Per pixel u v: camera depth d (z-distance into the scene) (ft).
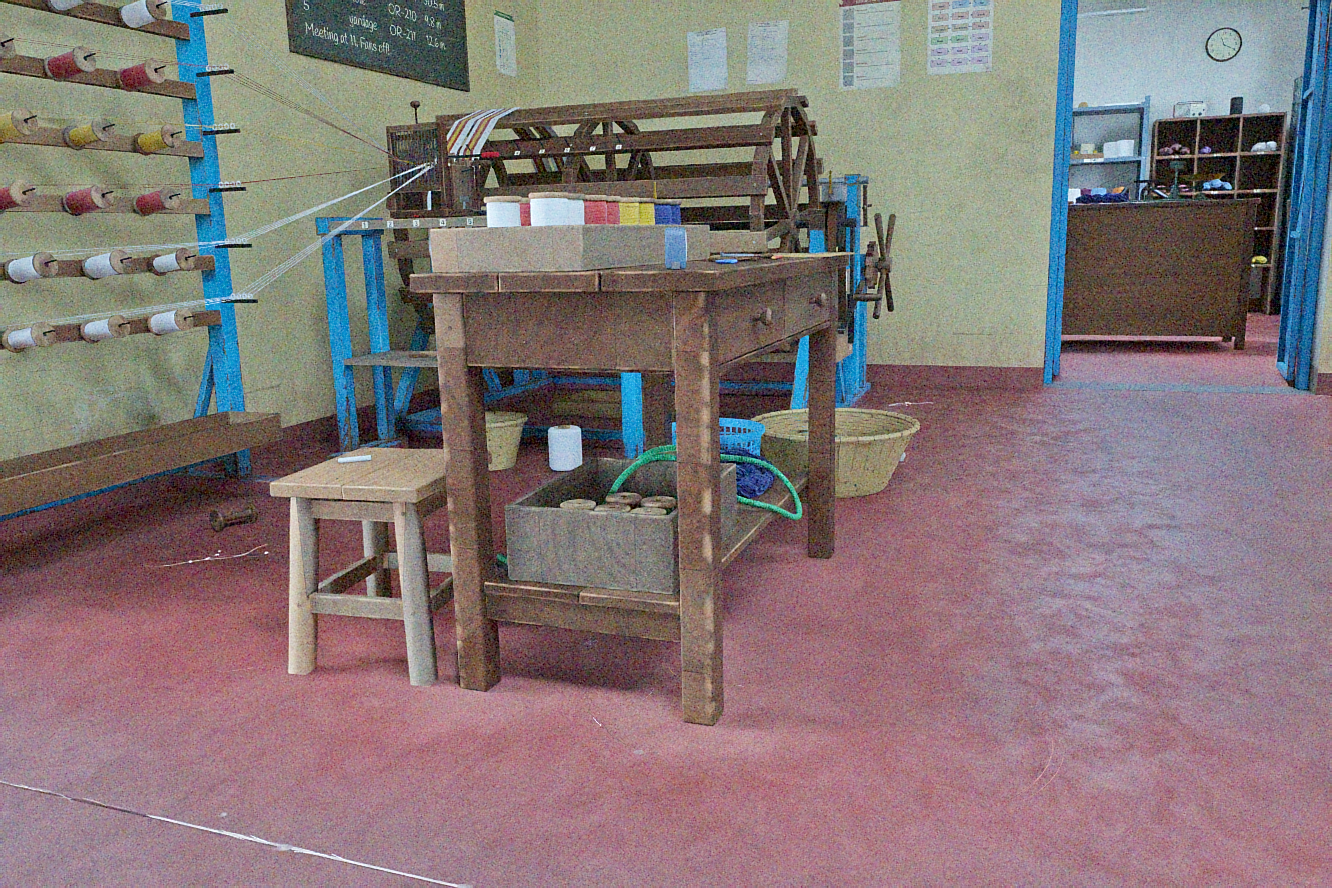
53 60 8.324
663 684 5.876
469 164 11.285
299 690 5.919
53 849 4.407
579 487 6.550
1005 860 4.163
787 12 16.582
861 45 16.272
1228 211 20.119
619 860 4.228
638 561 5.458
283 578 7.917
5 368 9.216
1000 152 15.872
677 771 4.918
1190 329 20.755
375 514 5.921
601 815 4.560
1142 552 8.021
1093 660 6.054
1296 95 27.200
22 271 8.060
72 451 8.779
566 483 6.355
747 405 15.358
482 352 5.416
